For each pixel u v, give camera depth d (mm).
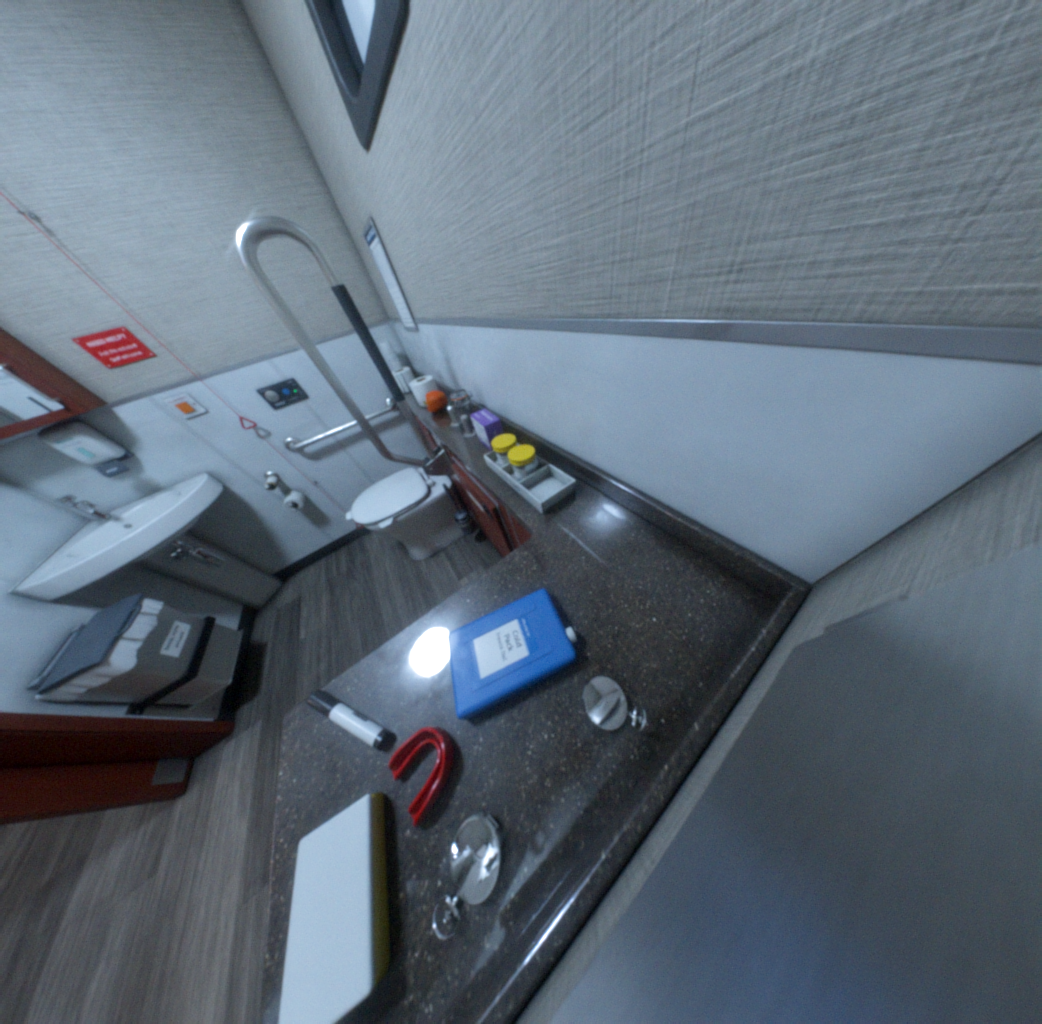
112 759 811
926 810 50
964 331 132
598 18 181
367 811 222
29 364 747
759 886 67
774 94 142
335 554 1723
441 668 321
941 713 61
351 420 1404
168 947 681
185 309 911
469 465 658
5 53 565
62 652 758
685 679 268
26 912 770
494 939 181
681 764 197
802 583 274
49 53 592
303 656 1237
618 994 77
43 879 820
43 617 778
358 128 525
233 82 747
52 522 917
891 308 149
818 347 180
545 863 201
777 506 259
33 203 672
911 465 173
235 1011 595
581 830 210
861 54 118
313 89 615
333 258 1059
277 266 984
